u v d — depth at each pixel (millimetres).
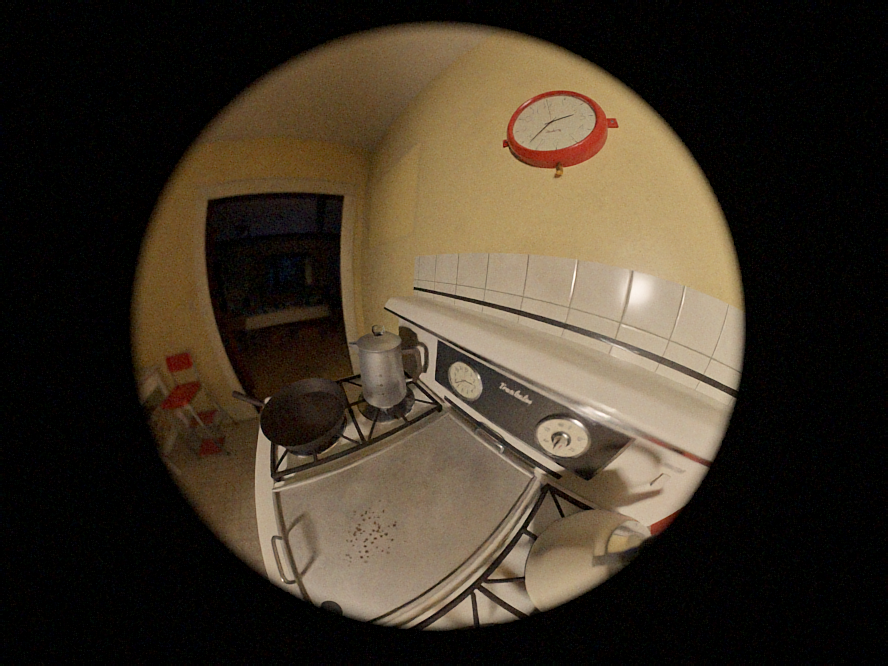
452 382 425
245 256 2598
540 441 238
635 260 141
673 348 96
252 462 488
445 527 143
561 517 117
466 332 307
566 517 100
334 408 366
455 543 114
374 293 1112
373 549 91
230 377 682
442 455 293
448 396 463
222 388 625
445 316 366
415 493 205
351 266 1262
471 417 396
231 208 867
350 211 1073
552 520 128
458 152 353
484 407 350
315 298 2587
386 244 844
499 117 210
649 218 95
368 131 659
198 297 403
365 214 1111
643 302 140
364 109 430
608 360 179
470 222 403
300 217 2176
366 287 1260
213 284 519
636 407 92
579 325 244
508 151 248
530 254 303
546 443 227
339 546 79
